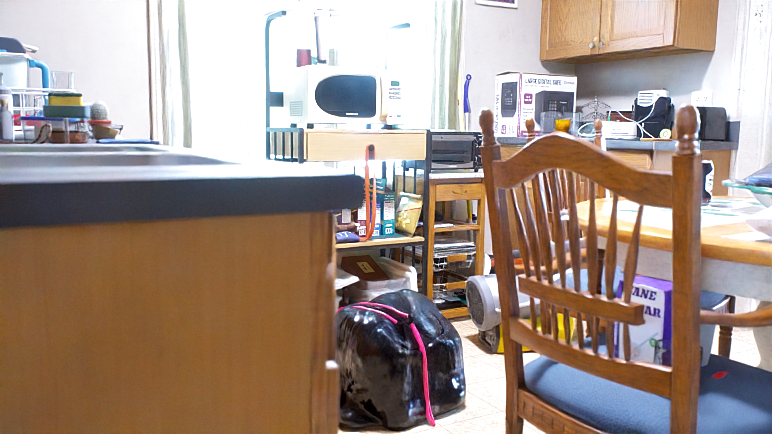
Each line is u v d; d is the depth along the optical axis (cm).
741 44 322.2
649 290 127.8
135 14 290.6
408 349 216.9
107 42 286.4
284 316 70.2
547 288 119.1
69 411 60.8
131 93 293.5
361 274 320.1
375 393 212.3
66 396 60.6
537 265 121.7
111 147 141.6
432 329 227.5
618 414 115.8
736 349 299.6
